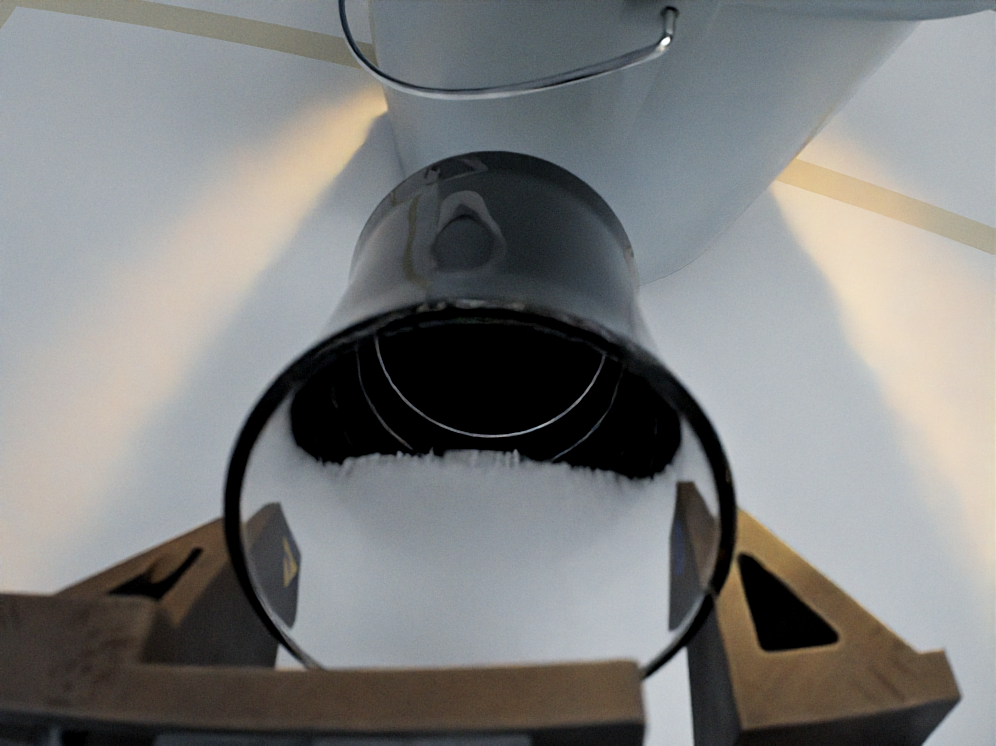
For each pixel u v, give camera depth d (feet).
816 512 1.278
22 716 0.250
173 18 1.544
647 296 1.393
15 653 0.265
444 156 1.077
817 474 1.301
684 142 0.851
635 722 0.237
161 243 1.362
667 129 0.825
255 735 0.246
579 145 0.884
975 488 1.312
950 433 1.345
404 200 0.606
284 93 1.491
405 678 0.254
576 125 0.847
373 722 0.242
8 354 1.270
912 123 1.592
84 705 0.249
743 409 1.332
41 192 1.383
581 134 0.861
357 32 1.556
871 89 1.614
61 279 1.325
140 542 1.183
